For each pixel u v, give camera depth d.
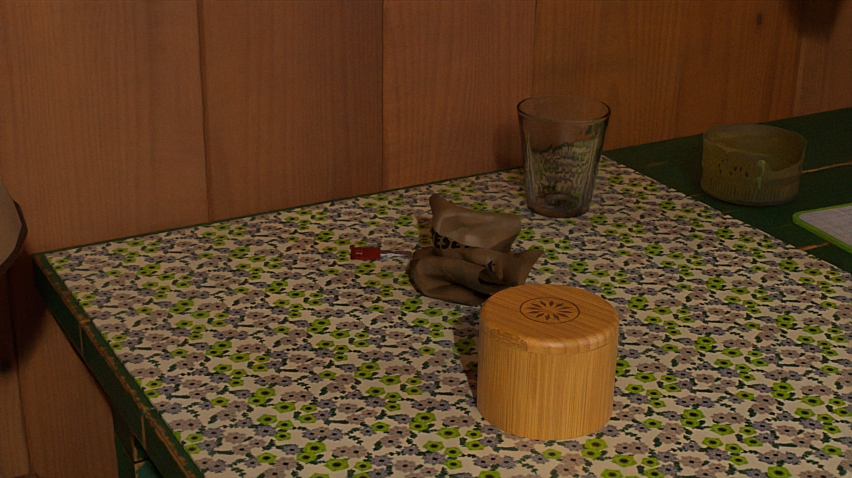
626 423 0.842
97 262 1.073
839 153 1.368
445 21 1.244
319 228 1.148
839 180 1.290
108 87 1.103
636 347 0.942
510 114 1.320
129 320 0.973
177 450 0.810
